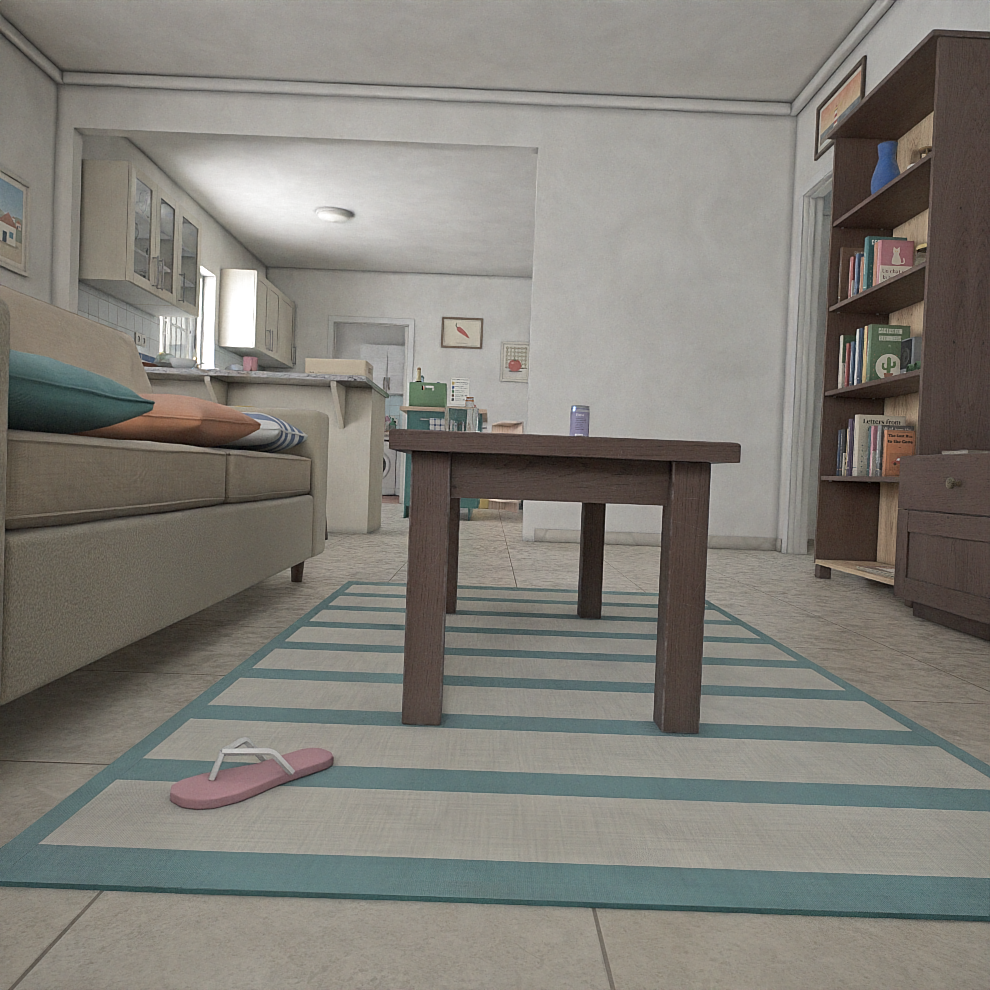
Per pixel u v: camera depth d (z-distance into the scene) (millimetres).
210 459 1638
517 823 889
